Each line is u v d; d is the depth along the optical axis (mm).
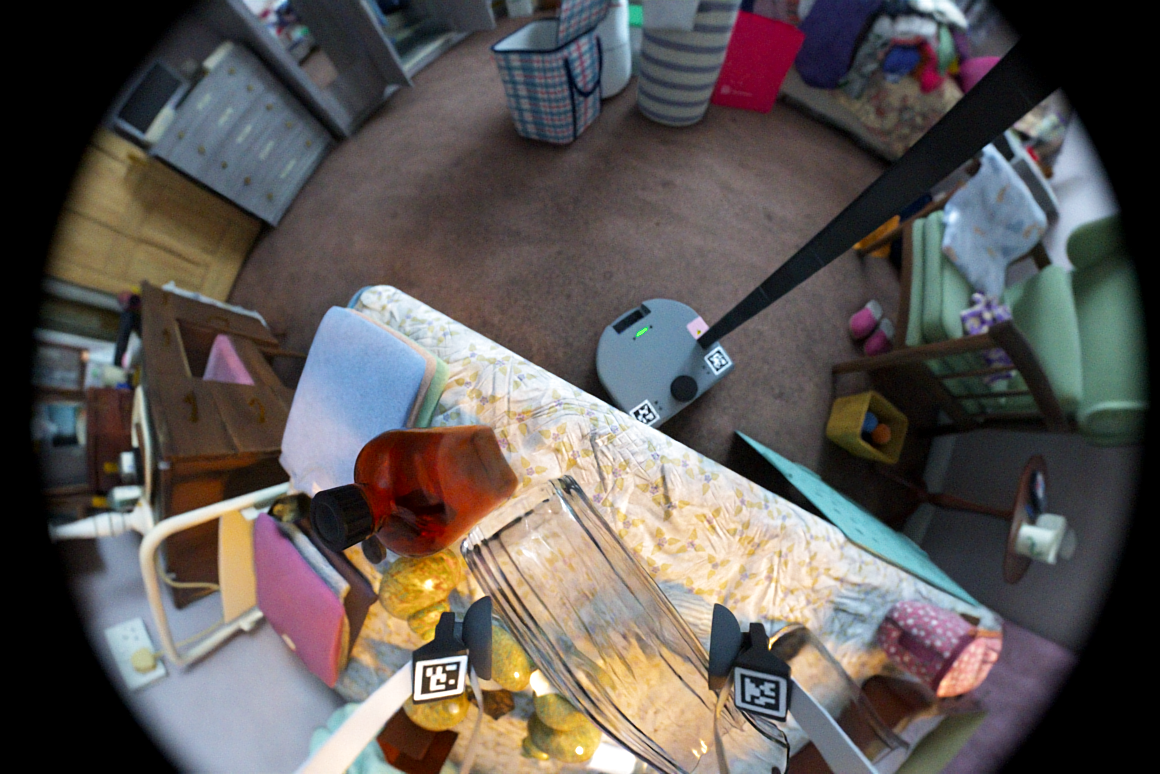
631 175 934
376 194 1034
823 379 812
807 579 261
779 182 894
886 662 221
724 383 838
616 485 291
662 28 504
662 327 706
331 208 1064
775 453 792
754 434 816
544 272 913
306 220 1081
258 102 541
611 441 298
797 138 914
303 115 827
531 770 247
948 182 570
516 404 307
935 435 650
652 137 951
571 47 568
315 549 269
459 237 956
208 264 875
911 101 478
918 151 91
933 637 145
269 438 412
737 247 877
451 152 1020
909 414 765
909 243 553
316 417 272
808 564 264
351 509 97
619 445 297
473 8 914
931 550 556
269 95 567
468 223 960
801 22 481
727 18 439
